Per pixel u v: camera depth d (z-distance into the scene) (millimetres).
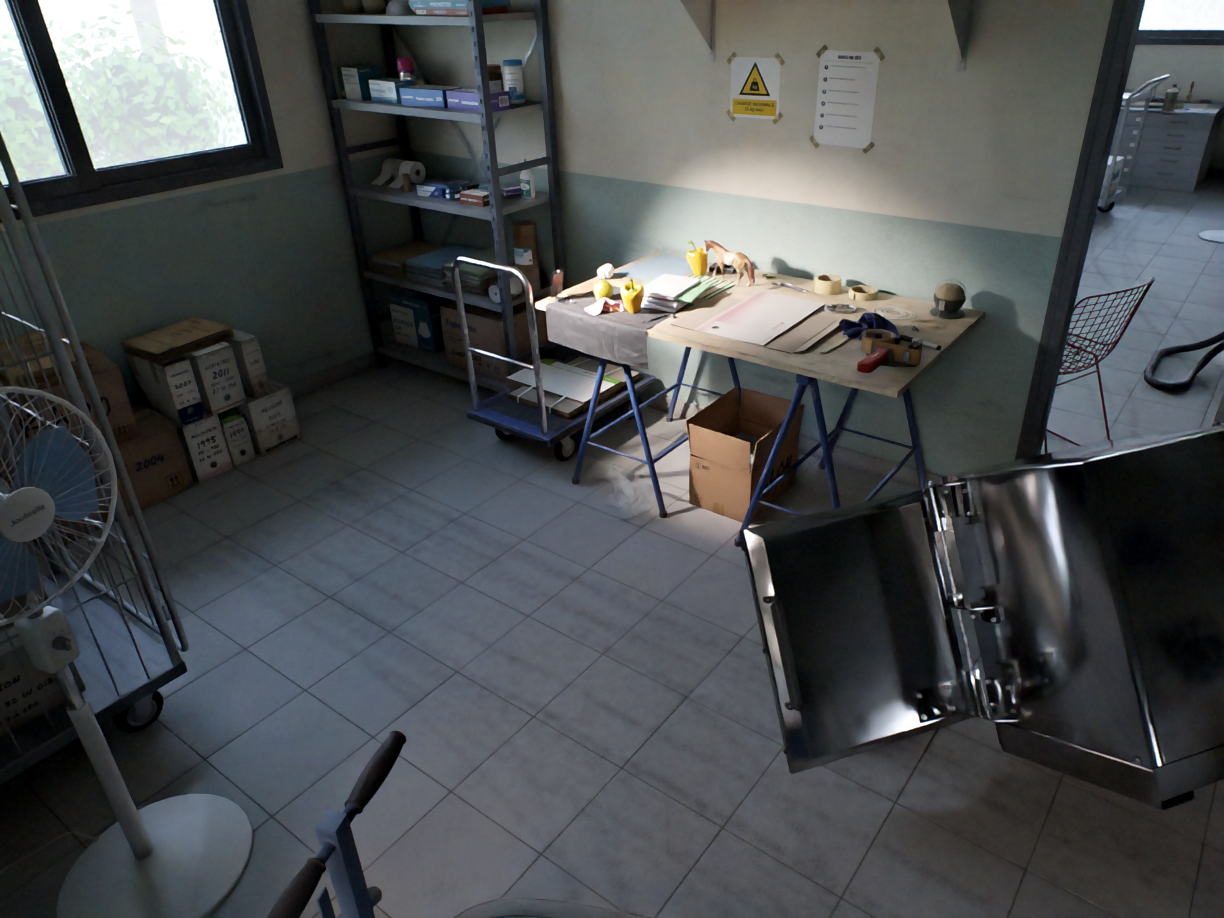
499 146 3962
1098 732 1905
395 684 2518
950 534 3096
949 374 3110
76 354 1937
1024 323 2881
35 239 1815
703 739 2309
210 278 3744
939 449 3253
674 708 2408
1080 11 2449
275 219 3907
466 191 3737
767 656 2099
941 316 2878
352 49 3985
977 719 2344
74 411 1624
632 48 3347
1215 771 1817
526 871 1989
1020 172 2705
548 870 1988
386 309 4531
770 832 2058
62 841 2097
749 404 3404
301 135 3899
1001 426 3072
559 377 3796
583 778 2209
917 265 3019
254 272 3896
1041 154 2650
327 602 2856
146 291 3549
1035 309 2842
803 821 2081
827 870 1969
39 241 1822
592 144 3645
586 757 2267
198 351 3432
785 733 2092
